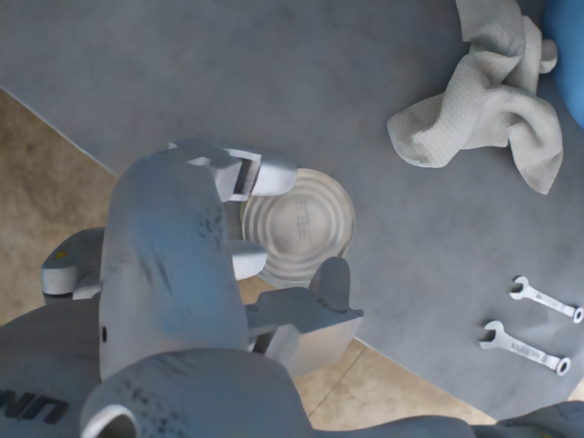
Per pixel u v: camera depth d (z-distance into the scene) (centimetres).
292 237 24.5
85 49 28.8
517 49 30.1
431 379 39.8
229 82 31.7
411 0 33.2
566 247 41.0
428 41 34.1
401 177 35.6
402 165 35.5
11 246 108.3
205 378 6.8
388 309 37.4
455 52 34.8
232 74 31.6
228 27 30.9
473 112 31.3
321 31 32.3
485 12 31.8
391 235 36.3
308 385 134.0
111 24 28.9
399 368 139.7
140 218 9.5
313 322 12.6
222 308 9.2
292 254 24.6
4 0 26.5
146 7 29.2
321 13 32.0
